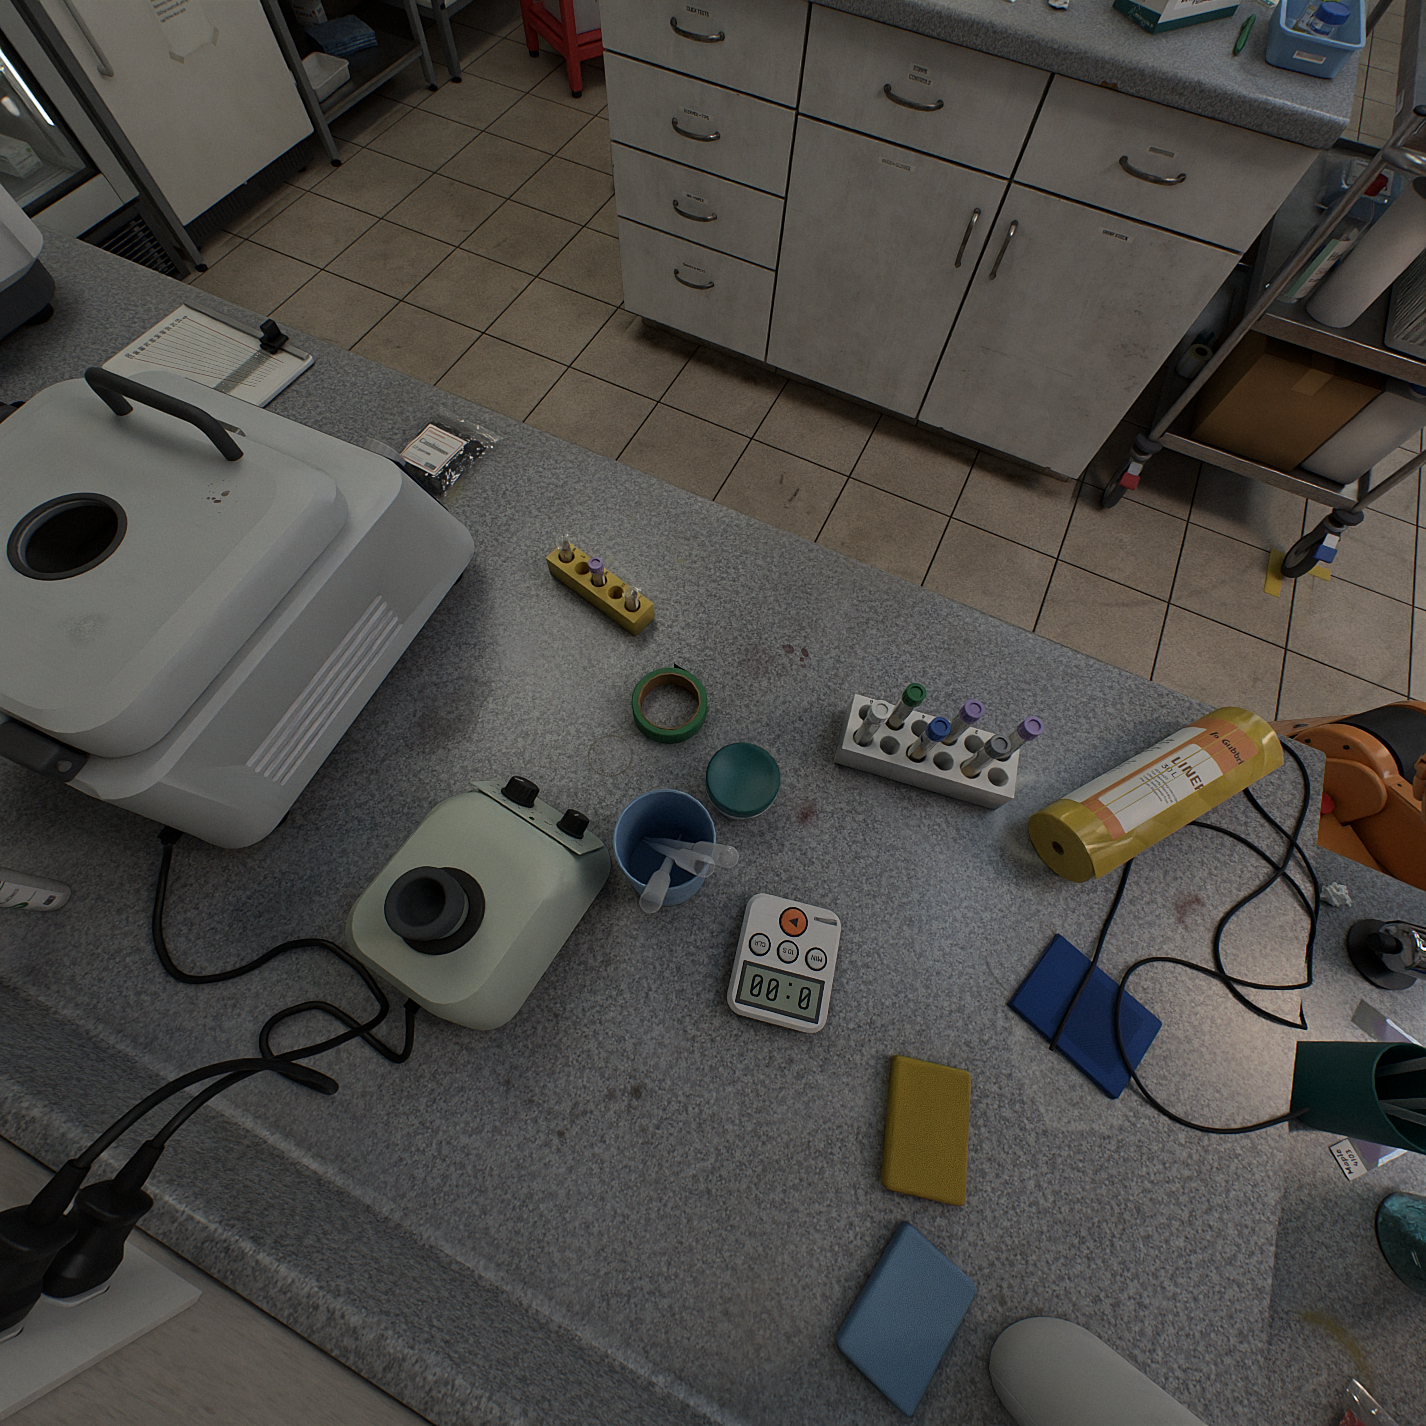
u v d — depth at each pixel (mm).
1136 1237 442
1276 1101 478
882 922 516
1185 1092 478
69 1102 376
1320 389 1486
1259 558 1821
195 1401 270
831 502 1833
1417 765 616
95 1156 271
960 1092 459
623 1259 425
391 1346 328
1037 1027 486
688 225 1647
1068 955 506
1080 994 492
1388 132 2745
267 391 697
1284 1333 521
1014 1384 381
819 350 1772
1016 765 537
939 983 500
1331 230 1241
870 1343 403
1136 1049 482
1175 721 597
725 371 2019
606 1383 380
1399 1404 507
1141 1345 420
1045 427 1673
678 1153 450
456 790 543
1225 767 518
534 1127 452
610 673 592
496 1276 418
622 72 1432
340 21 2386
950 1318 410
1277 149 1101
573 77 2517
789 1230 435
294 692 460
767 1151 452
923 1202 445
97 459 432
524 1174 441
